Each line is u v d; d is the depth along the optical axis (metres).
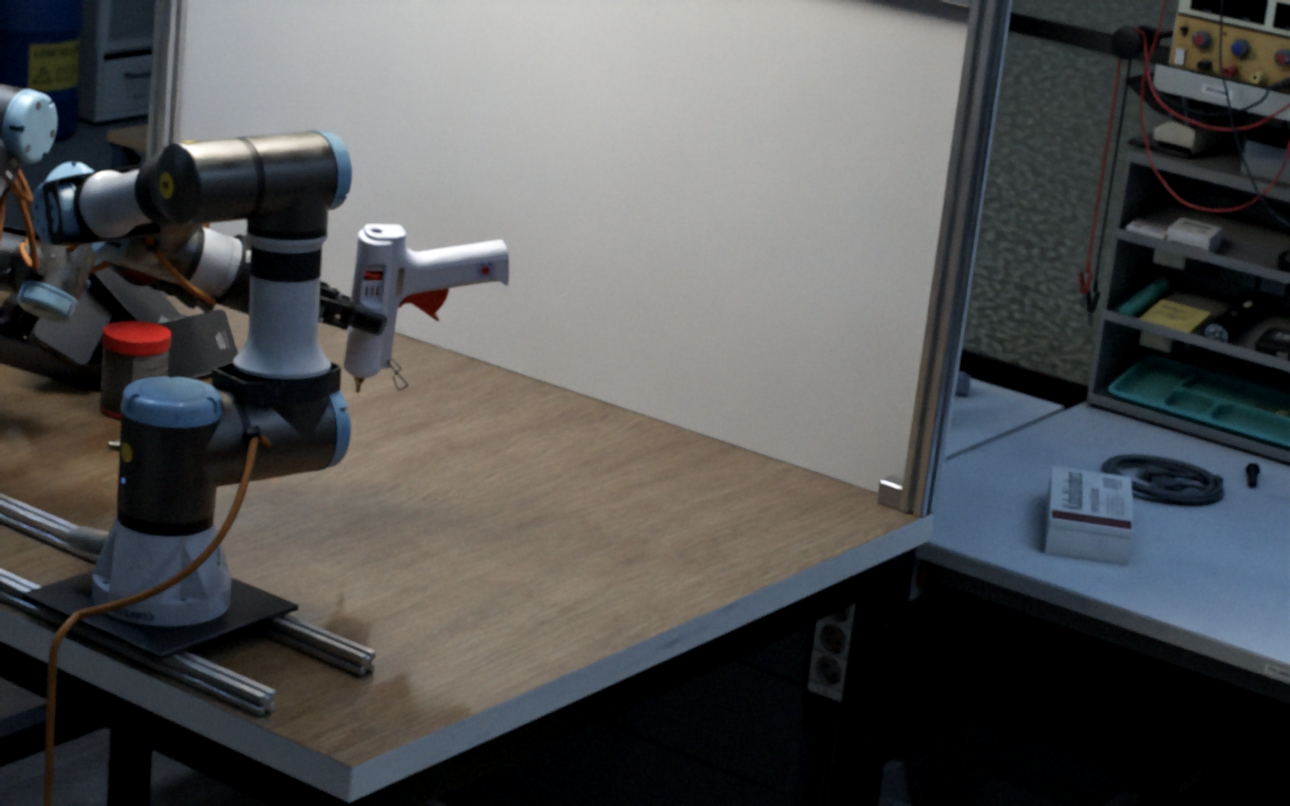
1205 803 3.890
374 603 2.734
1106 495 3.460
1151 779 3.696
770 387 3.246
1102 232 3.801
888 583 3.123
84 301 3.264
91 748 4.230
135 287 3.304
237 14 3.628
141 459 2.536
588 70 3.311
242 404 2.585
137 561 2.557
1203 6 3.579
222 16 3.645
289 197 2.548
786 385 3.232
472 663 2.623
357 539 2.889
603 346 3.379
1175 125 3.820
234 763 2.492
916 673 3.795
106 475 2.987
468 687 2.571
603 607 2.785
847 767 3.219
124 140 4.550
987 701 4.011
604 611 2.775
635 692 2.750
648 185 3.292
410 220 3.521
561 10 3.317
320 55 3.557
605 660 2.671
